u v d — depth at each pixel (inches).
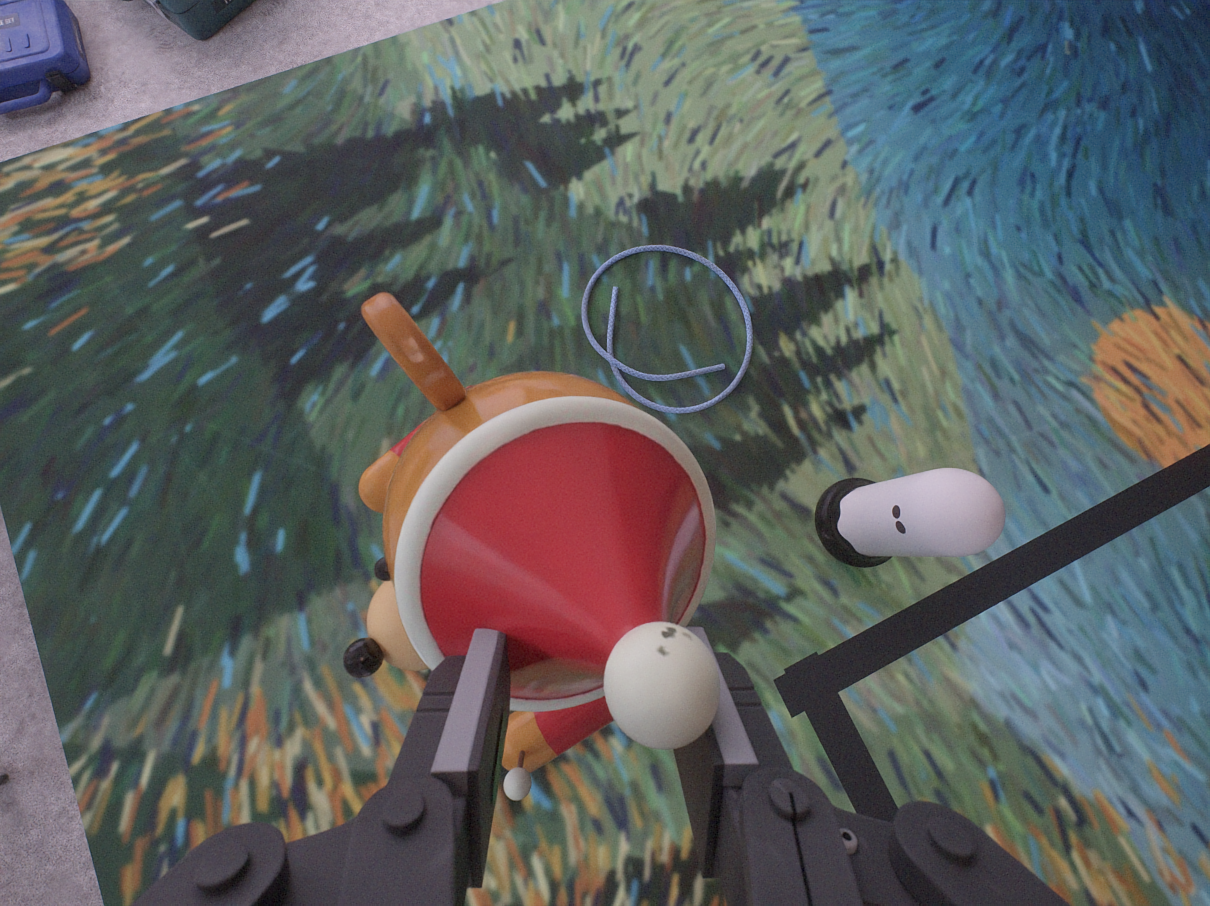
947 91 18.97
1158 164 18.76
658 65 18.56
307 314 15.93
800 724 14.18
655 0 19.17
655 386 16.01
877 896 2.48
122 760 13.18
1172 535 15.85
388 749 13.54
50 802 40.42
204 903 2.19
